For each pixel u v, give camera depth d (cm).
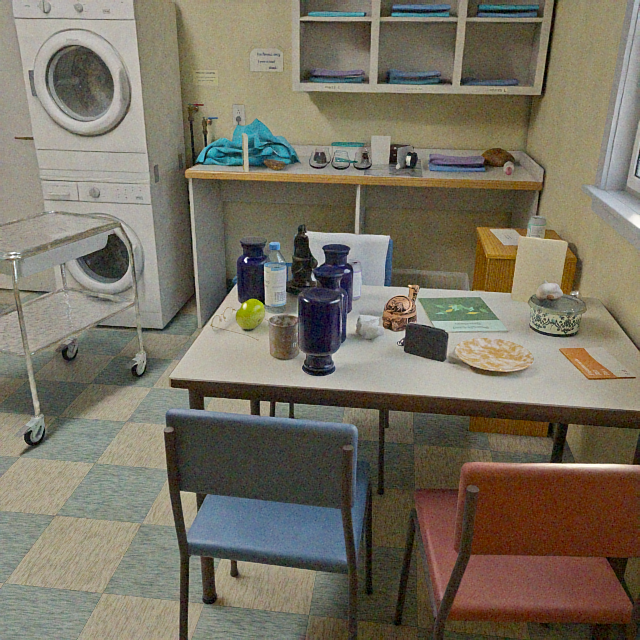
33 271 254.5
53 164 339.5
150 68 329.0
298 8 326.7
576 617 128.7
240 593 192.6
